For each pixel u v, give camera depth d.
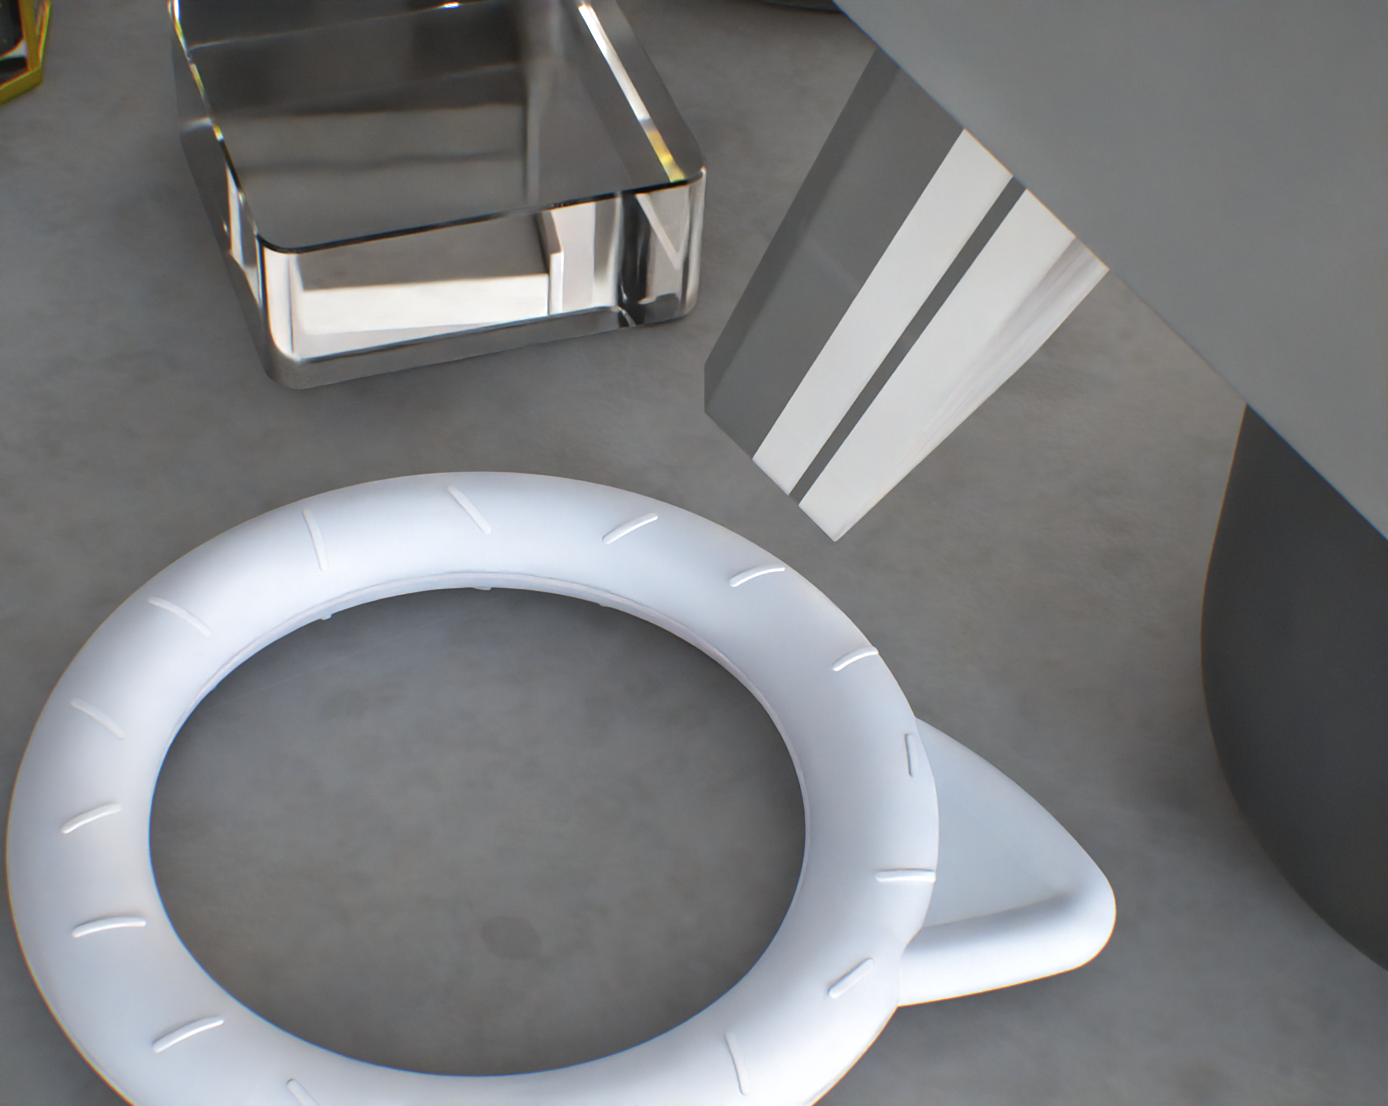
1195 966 0.263
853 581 0.295
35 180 0.334
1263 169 0.097
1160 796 0.277
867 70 0.132
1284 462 0.239
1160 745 0.282
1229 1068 0.255
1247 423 0.252
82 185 0.334
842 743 0.265
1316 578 0.237
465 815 0.271
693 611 0.280
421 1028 0.253
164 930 0.247
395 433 0.307
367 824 0.269
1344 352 0.100
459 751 0.276
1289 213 0.097
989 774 0.266
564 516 0.284
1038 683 0.287
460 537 0.283
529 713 0.280
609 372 0.316
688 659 0.286
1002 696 0.285
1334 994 0.261
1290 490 0.239
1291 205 0.097
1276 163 0.096
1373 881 0.247
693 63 0.357
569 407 0.312
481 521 0.283
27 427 0.305
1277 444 0.241
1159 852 0.272
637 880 0.266
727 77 0.356
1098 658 0.289
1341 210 0.095
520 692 0.282
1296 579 0.240
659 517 0.284
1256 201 0.098
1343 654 0.237
